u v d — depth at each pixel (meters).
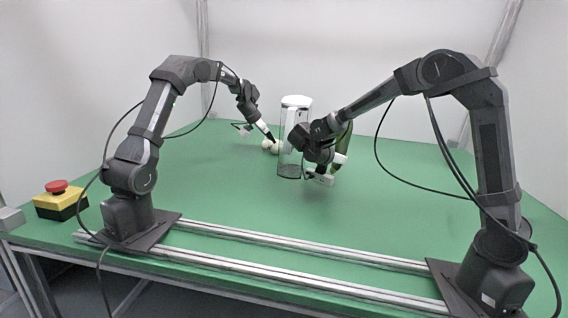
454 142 1.270
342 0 1.158
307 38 1.244
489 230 0.376
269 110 1.419
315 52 1.262
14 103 0.571
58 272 1.311
